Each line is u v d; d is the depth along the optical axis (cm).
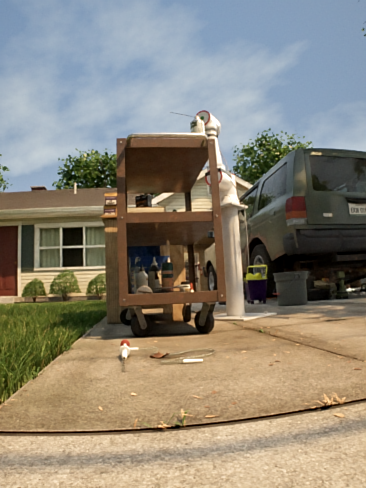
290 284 286.6
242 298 206.5
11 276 908.5
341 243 333.4
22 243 916.4
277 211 360.9
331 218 337.2
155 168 164.9
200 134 134.7
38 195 1234.7
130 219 134.8
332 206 339.1
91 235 962.0
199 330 141.6
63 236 1284.8
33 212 889.0
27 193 1325.1
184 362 82.5
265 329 130.5
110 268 207.0
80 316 224.6
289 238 337.4
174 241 189.5
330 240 331.3
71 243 1284.9
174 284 210.1
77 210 900.0
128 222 134.5
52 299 909.6
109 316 203.2
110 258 207.8
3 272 908.2
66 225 937.5
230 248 208.8
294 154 353.0
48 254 944.0
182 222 137.9
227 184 207.7
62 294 913.6
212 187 140.0
